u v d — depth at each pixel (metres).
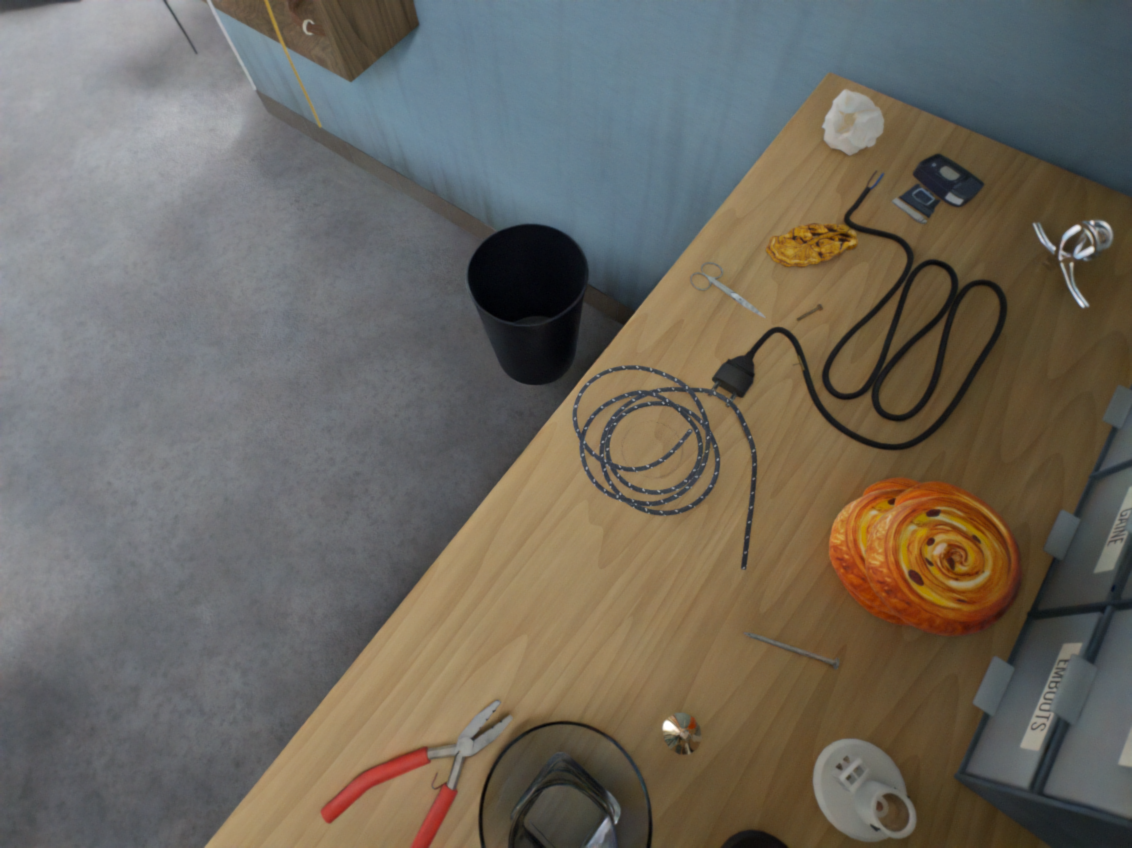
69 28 2.223
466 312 1.657
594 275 1.515
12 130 2.027
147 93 2.065
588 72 1.020
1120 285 0.613
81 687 1.328
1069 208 0.653
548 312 1.613
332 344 1.639
